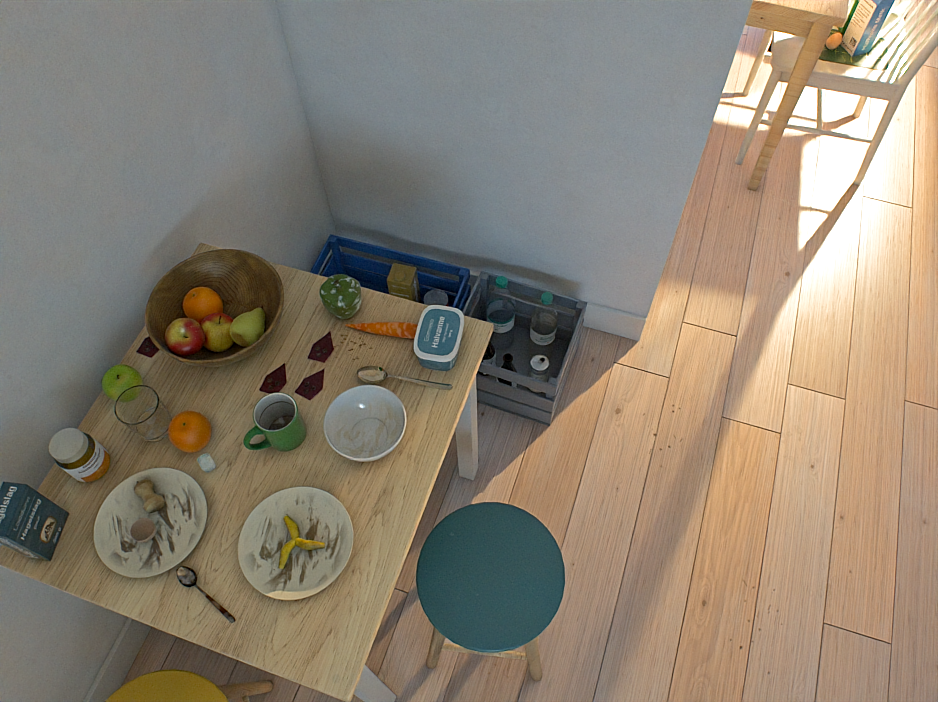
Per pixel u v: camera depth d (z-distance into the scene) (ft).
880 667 6.178
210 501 4.402
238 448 4.576
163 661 6.224
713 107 5.202
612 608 6.445
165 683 4.778
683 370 7.655
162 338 4.735
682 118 5.366
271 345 4.955
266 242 6.598
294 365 4.876
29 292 4.099
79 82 4.028
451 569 5.157
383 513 4.364
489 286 7.879
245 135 5.789
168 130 4.876
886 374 7.623
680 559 6.661
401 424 4.510
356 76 6.050
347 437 4.561
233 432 4.631
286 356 4.911
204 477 4.479
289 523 4.240
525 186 6.496
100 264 4.600
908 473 7.067
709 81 5.040
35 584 4.804
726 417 7.380
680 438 7.266
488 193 6.728
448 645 5.743
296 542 4.182
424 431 4.632
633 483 7.031
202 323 4.740
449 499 6.957
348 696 3.858
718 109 9.643
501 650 4.891
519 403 7.164
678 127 5.444
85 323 4.613
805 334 7.874
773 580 6.559
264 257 6.639
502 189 6.623
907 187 8.949
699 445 7.227
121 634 5.957
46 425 4.517
